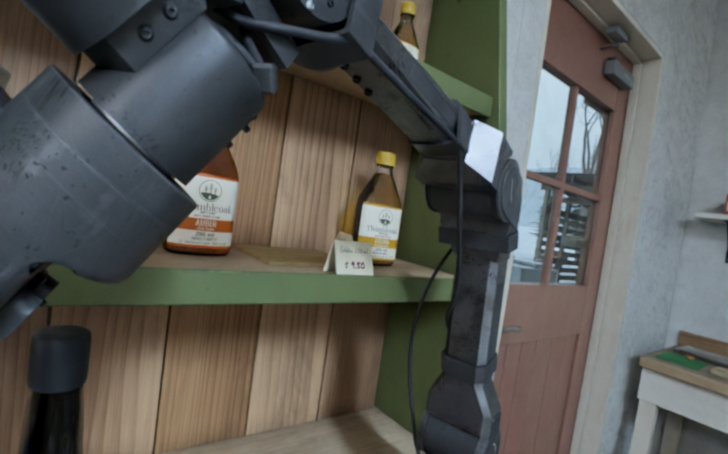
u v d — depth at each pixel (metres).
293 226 0.677
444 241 0.456
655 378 1.659
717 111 2.000
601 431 1.687
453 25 0.760
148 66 0.151
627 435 1.906
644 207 1.682
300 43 0.218
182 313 0.584
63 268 0.314
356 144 0.735
